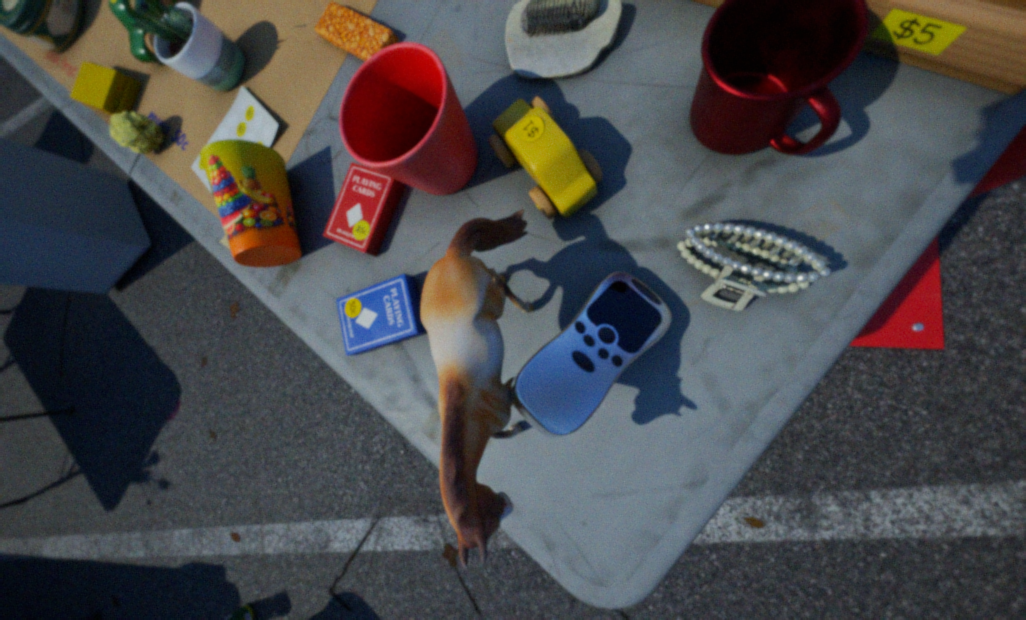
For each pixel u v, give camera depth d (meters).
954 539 0.758
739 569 0.870
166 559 1.480
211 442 1.462
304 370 1.346
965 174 0.241
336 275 0.400
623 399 0.295
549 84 0.342
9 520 1.862
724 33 0.245
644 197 0.305
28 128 2.191
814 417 0.852
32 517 1.801
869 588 0.793
